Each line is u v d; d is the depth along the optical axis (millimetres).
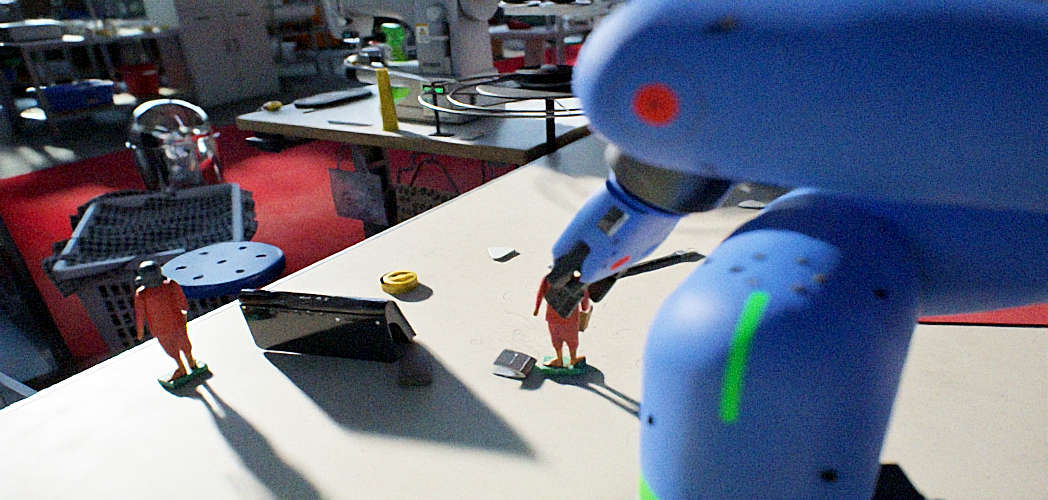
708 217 1082
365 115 1895
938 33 253
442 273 926
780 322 325
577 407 637
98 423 644
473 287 882
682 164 331
